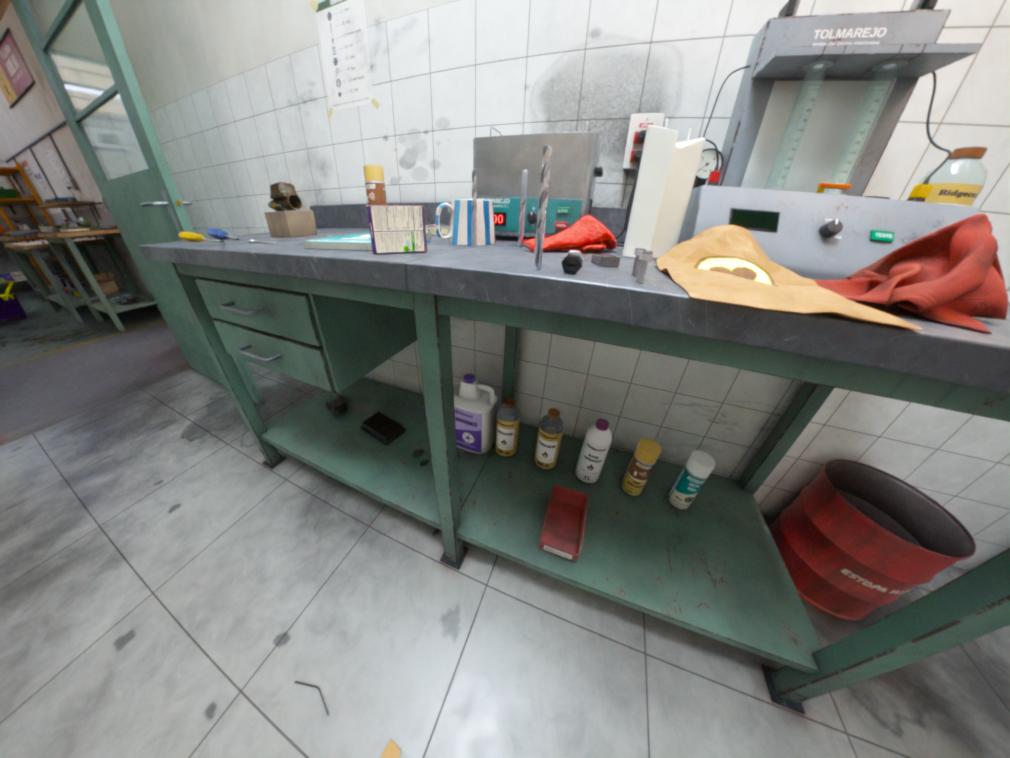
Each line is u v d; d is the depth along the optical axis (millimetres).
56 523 818
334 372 630
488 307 394
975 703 501
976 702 502
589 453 841
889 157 484
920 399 243
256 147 1088
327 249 489
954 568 750
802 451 804
